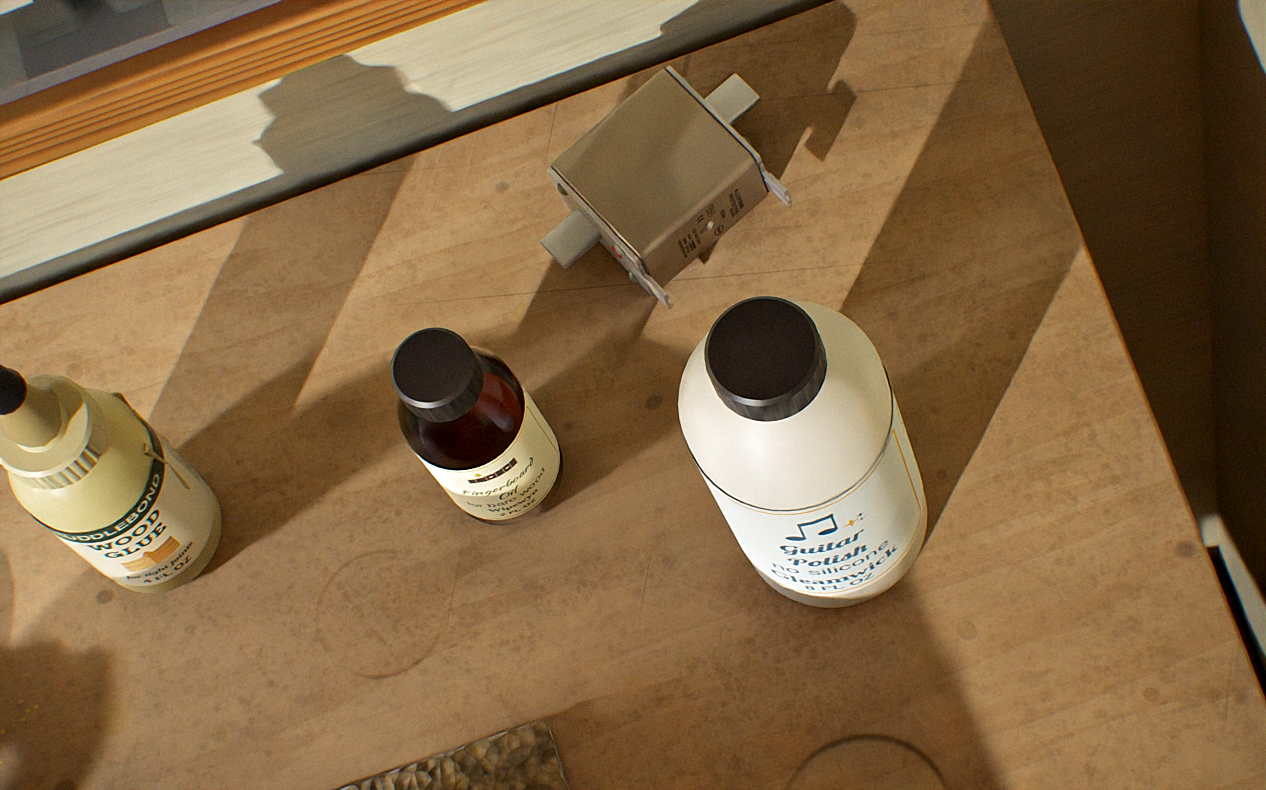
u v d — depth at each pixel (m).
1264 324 1.205
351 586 0.936
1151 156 1.192
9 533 0.964
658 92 0.939
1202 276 1.324
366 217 0.978
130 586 0.939
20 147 0.601
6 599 0.956
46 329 0.986
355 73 0.955
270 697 0.929
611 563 0.923
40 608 0.953
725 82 0.951
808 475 0.797
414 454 0.947
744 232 0.951
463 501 0.912
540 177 0.971
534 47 0.973
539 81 0.994
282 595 0.939
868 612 0.903
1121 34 1.088
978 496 0.908
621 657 0.912
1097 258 1.270
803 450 0.792
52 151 0.606
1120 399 0.910
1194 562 0.889
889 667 0.896
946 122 0.951
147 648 0.942
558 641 0.918
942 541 0.906
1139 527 0.896
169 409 0.968
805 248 0.946
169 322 0.978
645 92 0.940
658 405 0.937
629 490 0.930
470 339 0.957
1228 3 1.017
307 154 0.993
